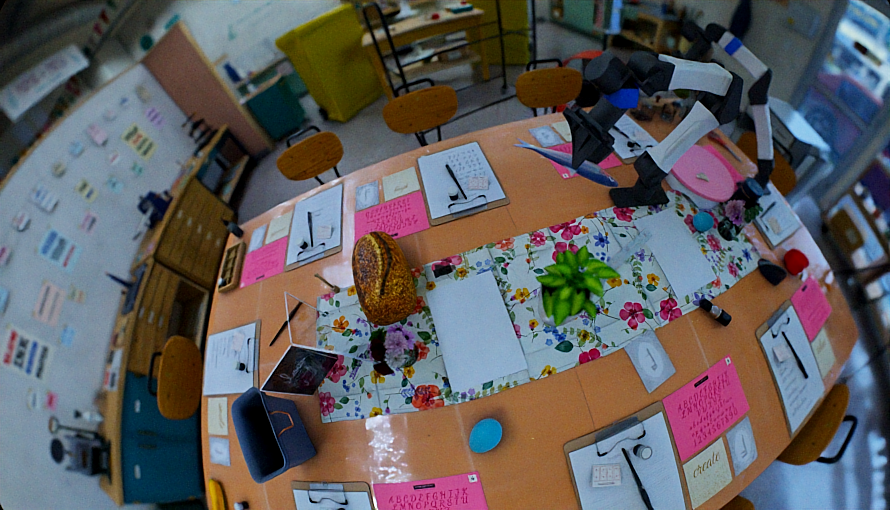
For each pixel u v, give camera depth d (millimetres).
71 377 509
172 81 1638
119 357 809
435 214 758
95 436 470
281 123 2890
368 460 464
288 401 536
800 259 343
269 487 440
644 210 624
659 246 557
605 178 464
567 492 358
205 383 625
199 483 938
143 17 1500
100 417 584
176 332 1635
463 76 2847
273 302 736
